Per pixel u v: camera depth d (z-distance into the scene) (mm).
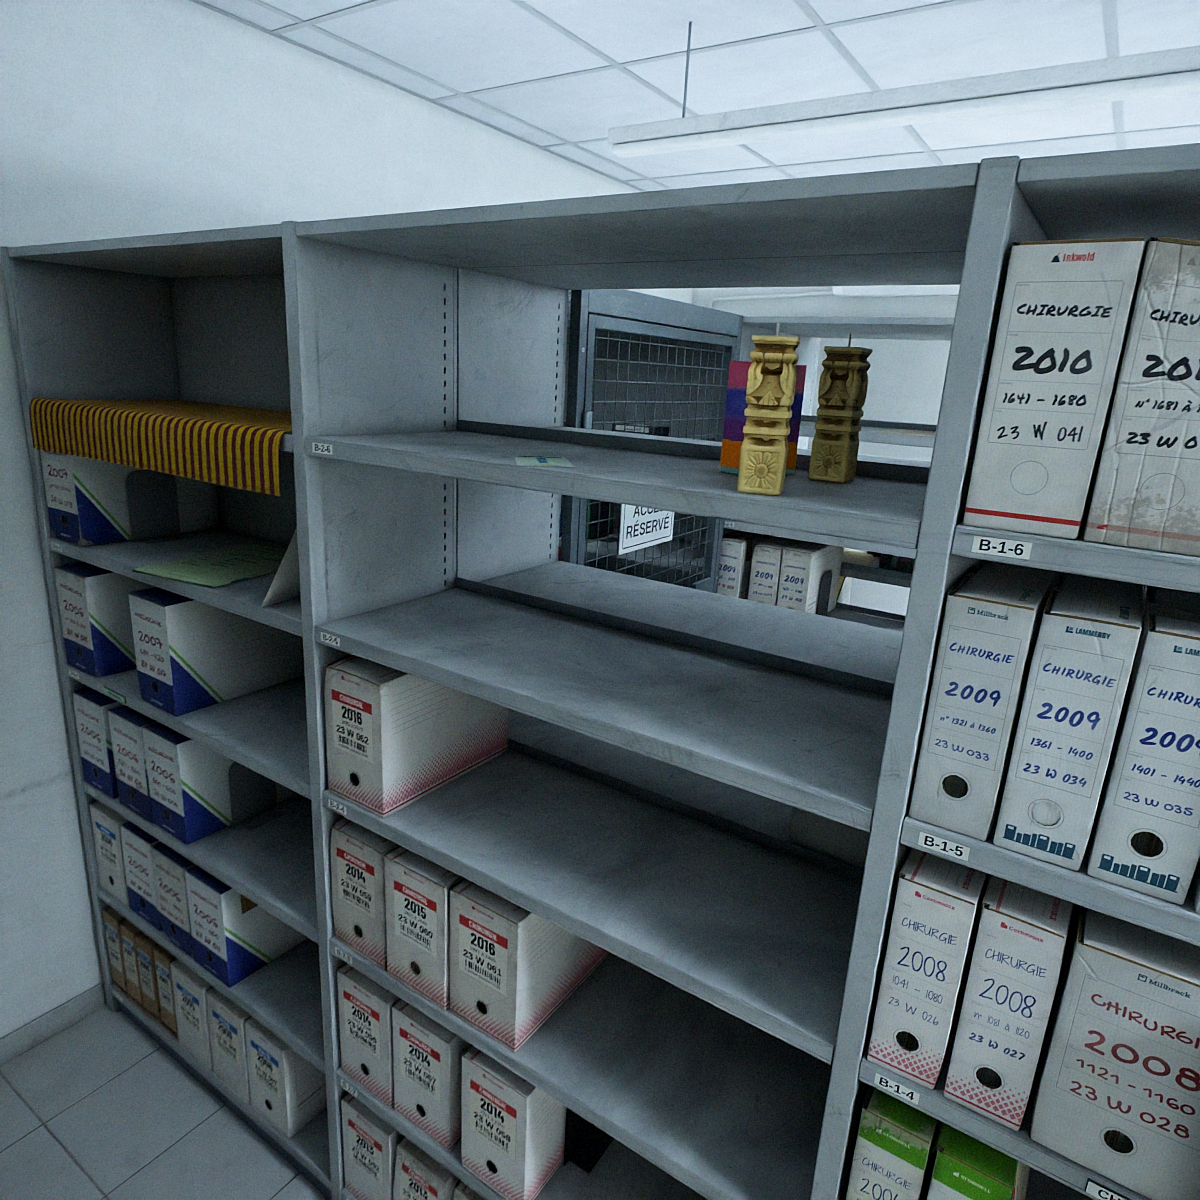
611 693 1161
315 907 1651
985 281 718
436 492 1573
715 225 954
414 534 1545
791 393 874
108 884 2141
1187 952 781
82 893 2202
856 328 2487
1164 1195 792
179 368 2085
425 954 1403
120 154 1931
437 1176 1522
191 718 1741
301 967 1926
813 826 1340
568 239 1112
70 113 1830
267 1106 1876
